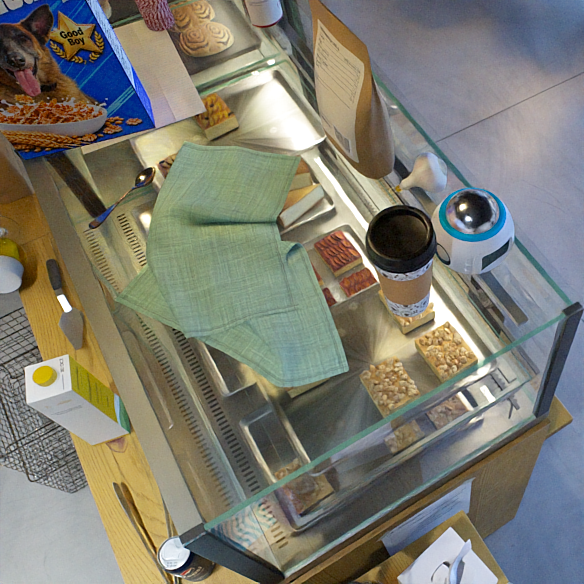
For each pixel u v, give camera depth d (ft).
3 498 6.870
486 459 4.096
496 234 2.783
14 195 4.958
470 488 4.354
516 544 6.608
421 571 3.475
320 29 2.929
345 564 4.006
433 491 3.999
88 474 3.930
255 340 2.854
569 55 10.312
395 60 10.276
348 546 3.839
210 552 2.657
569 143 9.366
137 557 3.690
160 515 3.806
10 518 6.766
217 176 3.296
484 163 9.184
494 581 3.449
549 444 7.131
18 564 6.539
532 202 8.827
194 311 2.912
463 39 10.519
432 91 9.920
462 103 9.786
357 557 4.045
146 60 3.779
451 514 4.672
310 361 2.798
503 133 9.472
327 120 3.203
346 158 3.299
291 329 2.867
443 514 4.510
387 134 3.084
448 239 2.791
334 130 3.182
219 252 3.055
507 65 10.203
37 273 4.661
